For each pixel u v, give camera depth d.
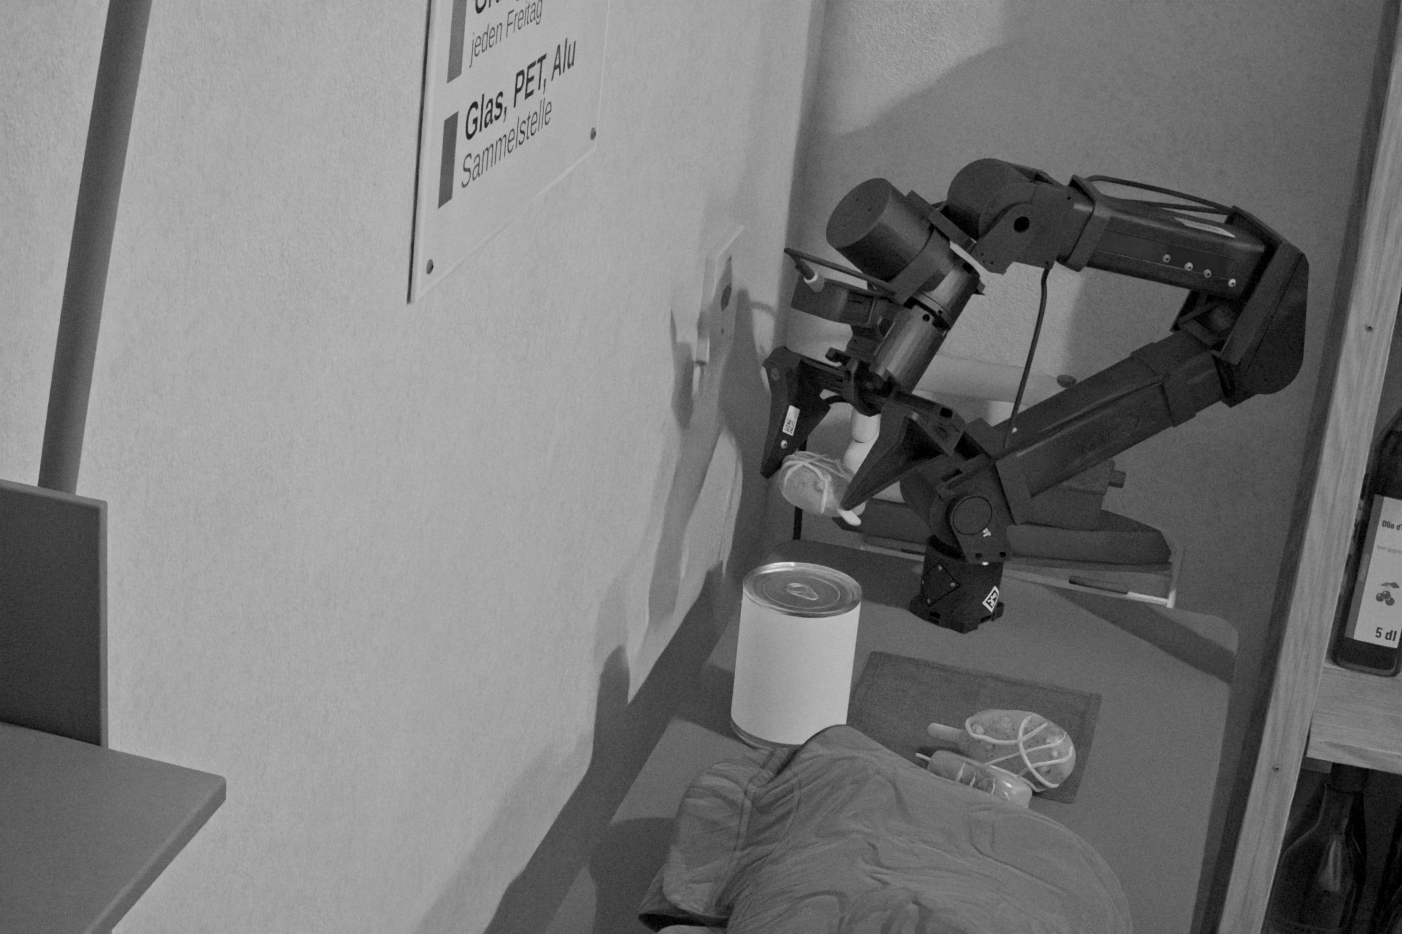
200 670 1.095
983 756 1.756
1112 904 1.494
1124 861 1.685
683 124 1.785
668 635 2.067
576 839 1.878
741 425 2.203
